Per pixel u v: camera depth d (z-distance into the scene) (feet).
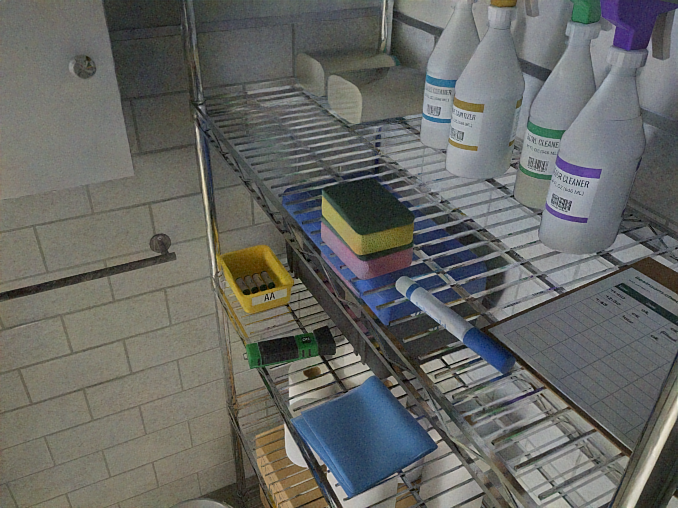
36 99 2.711
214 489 5.462
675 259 2.312
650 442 0.974
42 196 3.446
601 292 1.946
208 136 3.225
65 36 2.637
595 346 1.730
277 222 2.490
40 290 3.472
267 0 3.472
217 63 3.515
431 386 1.608
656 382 1.615
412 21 3.563
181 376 4.605
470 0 2.585
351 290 1.955
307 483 4.541
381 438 2.916
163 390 4.593
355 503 3.243
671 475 0.975
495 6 2.330
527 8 2.392
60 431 4.353
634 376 1.633
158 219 3.850
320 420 2.995
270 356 3.338
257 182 2.586
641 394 1.578
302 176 4.181
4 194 2.855
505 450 3.772
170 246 3.988
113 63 2.782
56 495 4.639
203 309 4.375
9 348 3.834
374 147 2.935
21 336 3.829
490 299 3.547
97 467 4.685
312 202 3.729
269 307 3.763
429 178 3.821
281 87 3.641
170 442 4.907
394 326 3.073
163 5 3.235
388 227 1.916
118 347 4.207
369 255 1.947
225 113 3.252
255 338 4.752
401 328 3.110
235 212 4.083
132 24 3.213
